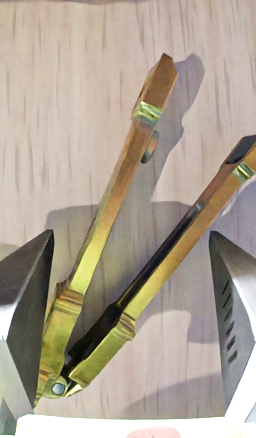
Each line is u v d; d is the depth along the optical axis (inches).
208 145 5.94
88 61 5.55
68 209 5.73
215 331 6.28
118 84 5.65
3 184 5.55
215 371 6.37
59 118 5.58
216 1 5.72
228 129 5.97
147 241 5.95
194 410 6.40
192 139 5.90
